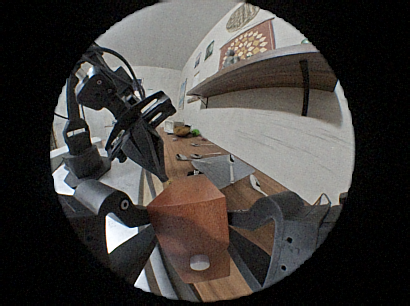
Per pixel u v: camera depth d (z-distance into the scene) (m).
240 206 0.208
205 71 0.850
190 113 1.363
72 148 0.081
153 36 0.599
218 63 0.622
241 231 0.137
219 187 0.279
